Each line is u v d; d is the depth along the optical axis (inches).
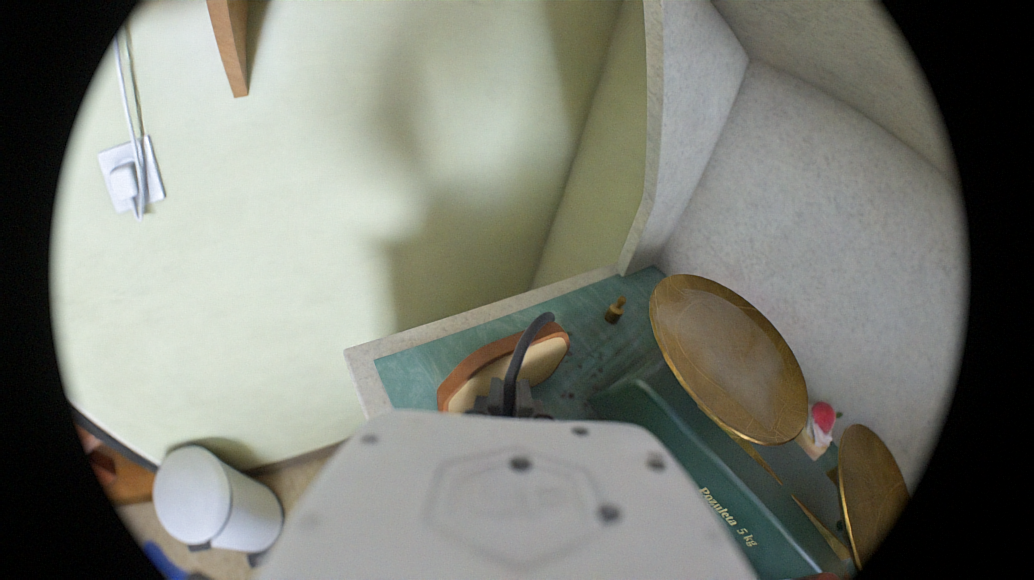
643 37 15.74
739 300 9.33
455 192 19.83
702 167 14.70
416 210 18.96
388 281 21.29
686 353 6.93
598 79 19.70
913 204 5.60
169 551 11.61
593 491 2.31
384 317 23.31
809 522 4.42
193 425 16.11
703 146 13.20
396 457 2.59
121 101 4.62
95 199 5.42
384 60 11.87
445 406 7.61
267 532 18.98
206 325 13.55
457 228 21.99
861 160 7.51
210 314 13.44
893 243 6.87
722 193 14.47
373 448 2.69
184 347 12.94
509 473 2.58
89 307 6.65
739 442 5.92
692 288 9.41
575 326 13.38
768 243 12.83
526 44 15.15
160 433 13.69
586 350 12.41
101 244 6.46
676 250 17.86
